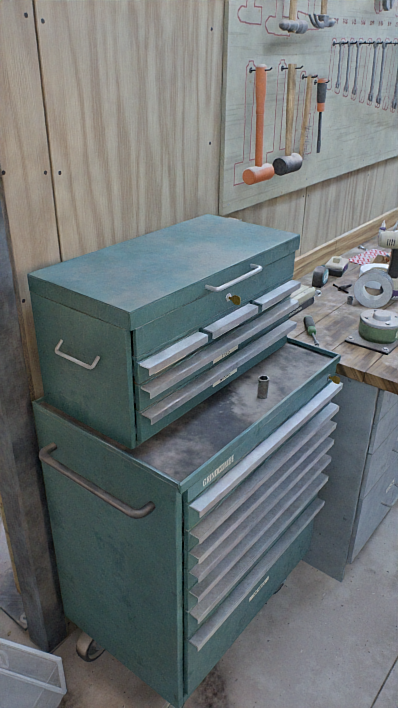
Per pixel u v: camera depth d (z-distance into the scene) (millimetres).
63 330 1287
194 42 1544
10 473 1533
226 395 1498
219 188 1830
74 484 1460
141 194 1564
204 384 1370
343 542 2073
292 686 1812
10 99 1182
